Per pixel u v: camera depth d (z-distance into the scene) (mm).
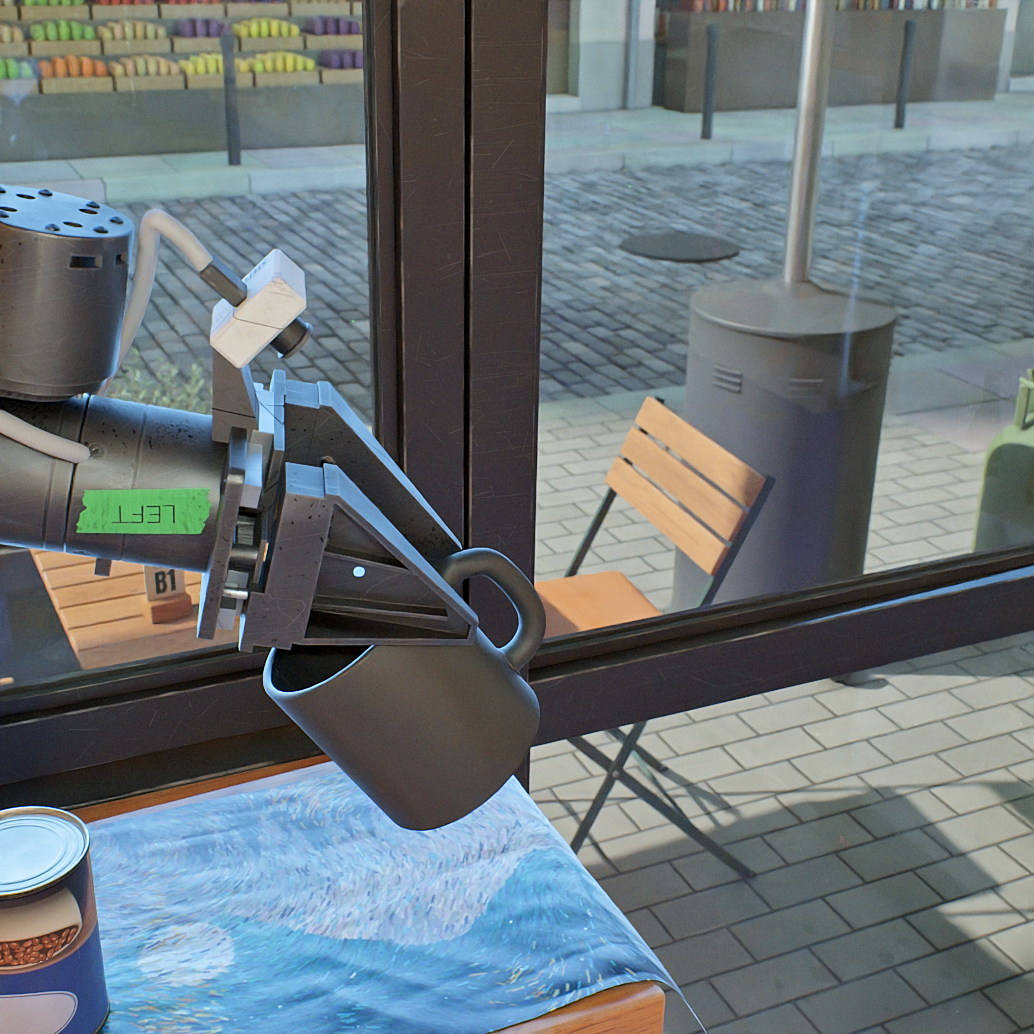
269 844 939
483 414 998
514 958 840
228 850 932
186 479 536
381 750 587
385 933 860
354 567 558
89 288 503
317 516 521
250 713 1010
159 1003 803
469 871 914
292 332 535
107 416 538
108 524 533
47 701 954
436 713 586
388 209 927
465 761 596
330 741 592
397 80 890
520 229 958
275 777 1012
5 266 490
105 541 539
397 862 923
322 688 572
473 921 872
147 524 535
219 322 527
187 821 959
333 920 870
